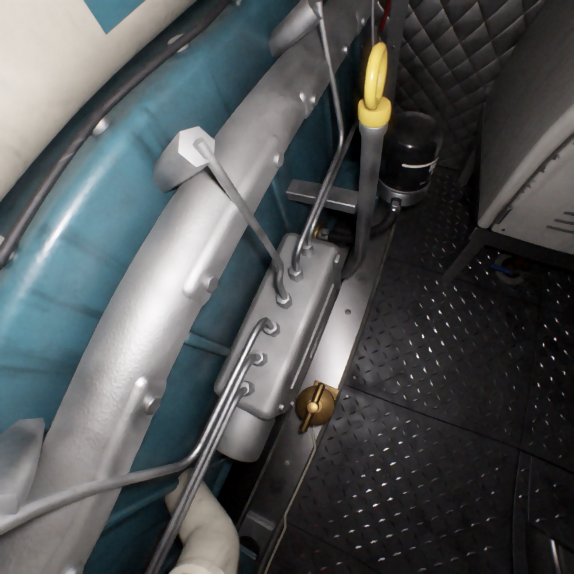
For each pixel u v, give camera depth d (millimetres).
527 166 348
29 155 121
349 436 707
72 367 136
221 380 282
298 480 522
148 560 264
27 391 112
